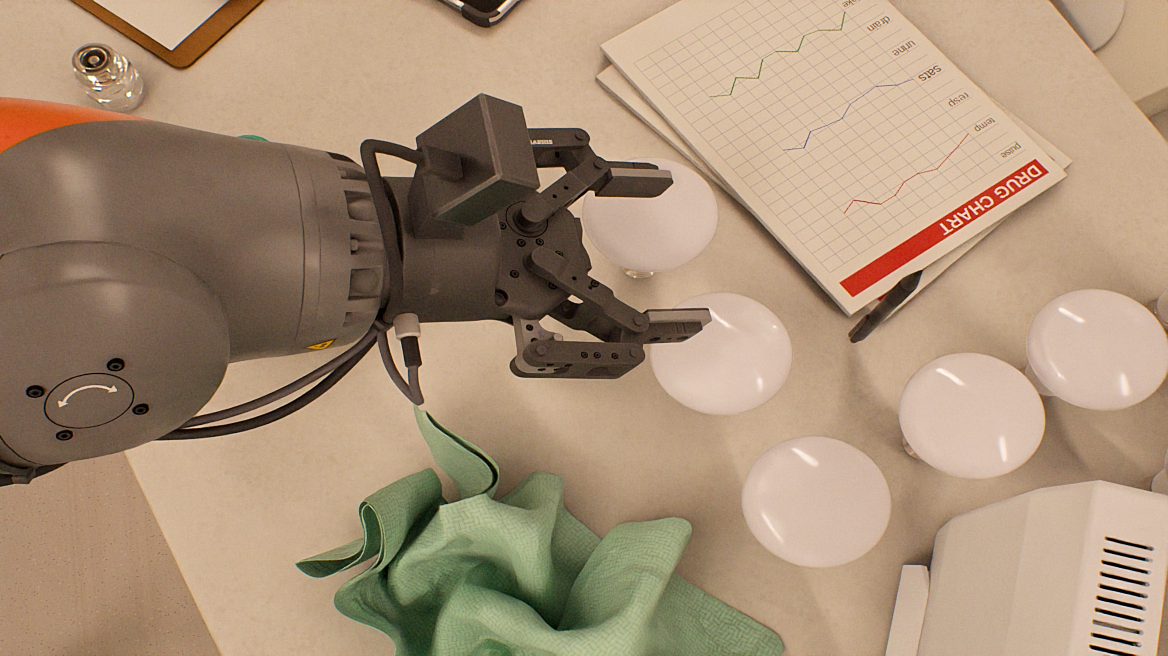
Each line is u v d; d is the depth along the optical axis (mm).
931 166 755
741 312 617
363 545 609
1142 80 975
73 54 727
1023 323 733
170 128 448
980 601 546
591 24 798
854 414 711
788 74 775
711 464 699
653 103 766
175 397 416
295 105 773
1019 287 741
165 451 694
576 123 773
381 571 658
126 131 427
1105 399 611
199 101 772
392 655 658
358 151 762
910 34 788
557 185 548
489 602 608
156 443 695
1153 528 472
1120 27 992
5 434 389
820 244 735
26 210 385
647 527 625
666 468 697
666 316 550
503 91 780
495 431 702
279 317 453
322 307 460
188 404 426
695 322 561
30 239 381
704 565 679
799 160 754
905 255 734
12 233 381
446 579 660
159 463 691
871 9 794
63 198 391
